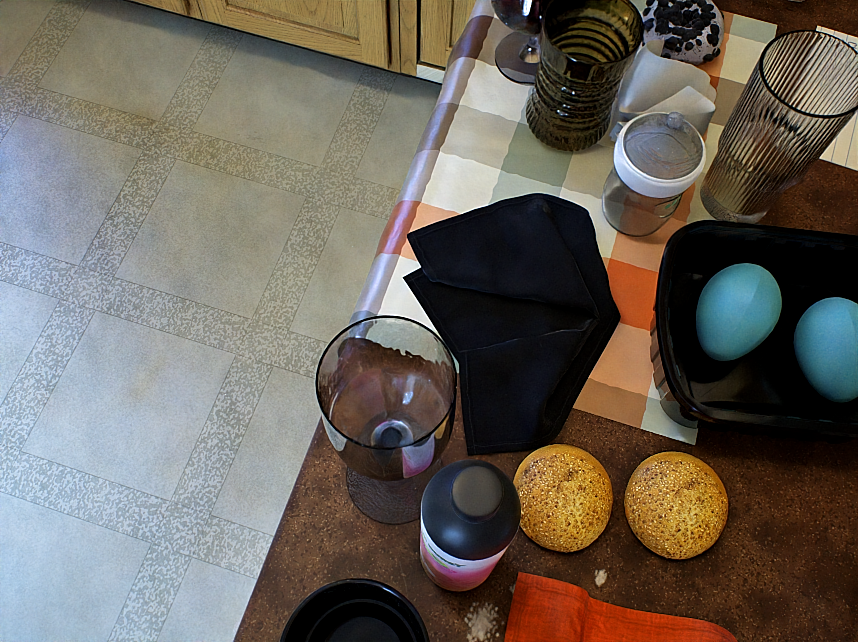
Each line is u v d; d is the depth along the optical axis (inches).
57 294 65.77
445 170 28.33
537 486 22.79
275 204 69.52
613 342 25.99
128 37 76.38
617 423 24.96
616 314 26.15
